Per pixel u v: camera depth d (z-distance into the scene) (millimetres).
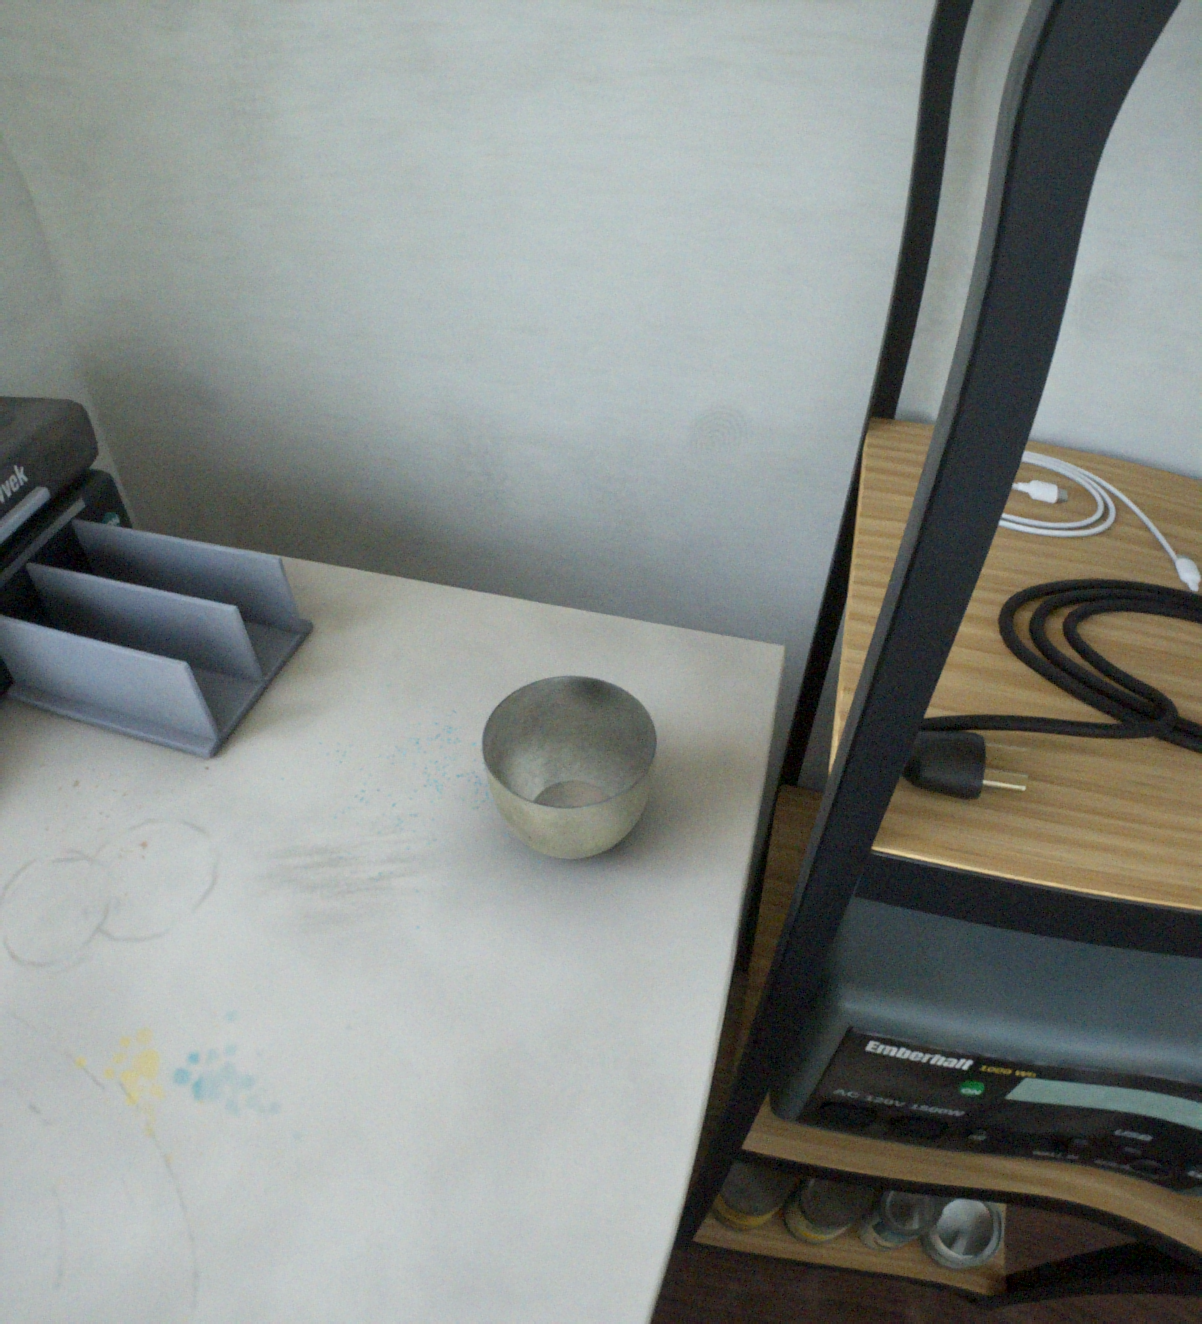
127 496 817
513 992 359
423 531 737
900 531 442
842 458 581
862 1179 558
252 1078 332
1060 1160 509
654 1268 279
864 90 419
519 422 634
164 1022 348
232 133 530
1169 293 435
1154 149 392
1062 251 155
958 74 396
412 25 454
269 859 408
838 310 514
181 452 755
